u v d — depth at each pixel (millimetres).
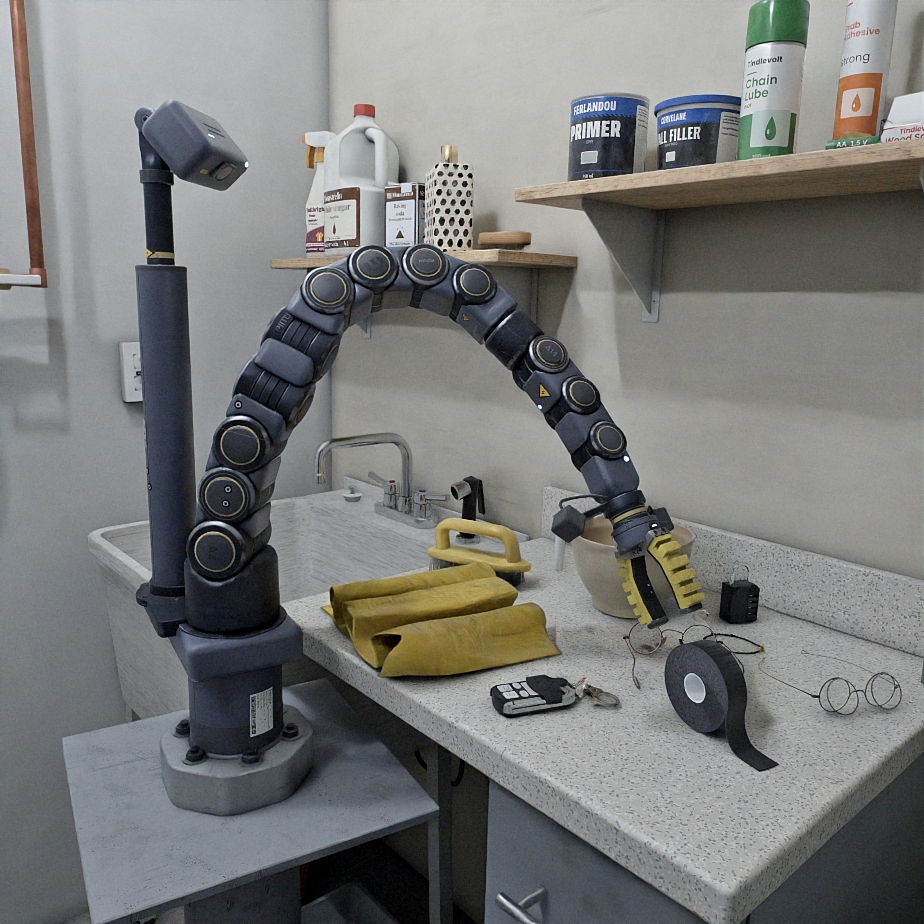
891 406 962
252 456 796
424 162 1557
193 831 803
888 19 847
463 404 1550
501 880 792
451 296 849
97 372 1547
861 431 992
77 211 1478
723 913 568
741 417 1112
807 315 1026
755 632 1013
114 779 885
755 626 1032
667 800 664
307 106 1745
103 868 748
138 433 1618
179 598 903
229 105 1632
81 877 1692
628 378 1249
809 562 1040
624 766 711
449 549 1199
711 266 1120
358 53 1677
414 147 1575
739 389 1109
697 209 1127
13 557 1502
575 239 1297
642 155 1082
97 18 1448
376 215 1498
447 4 1460
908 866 862
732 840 616
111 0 1458
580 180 1026
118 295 1549
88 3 1434
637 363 1233
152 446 877
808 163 807
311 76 1739
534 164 1345
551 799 688
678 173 919
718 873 580
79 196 1476
